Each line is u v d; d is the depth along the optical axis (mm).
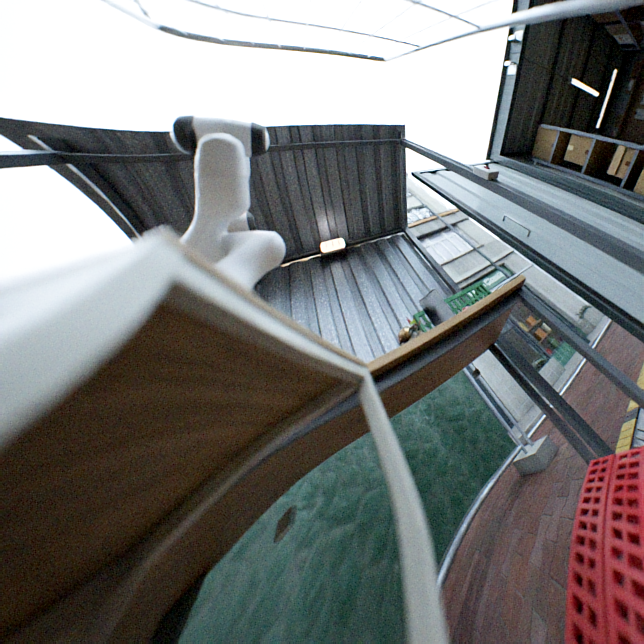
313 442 489
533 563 938
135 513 222
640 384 1083
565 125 3404
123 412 164
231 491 374
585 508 483
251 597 1100
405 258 1752
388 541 1205
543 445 1538
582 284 777
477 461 1594
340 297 1313
